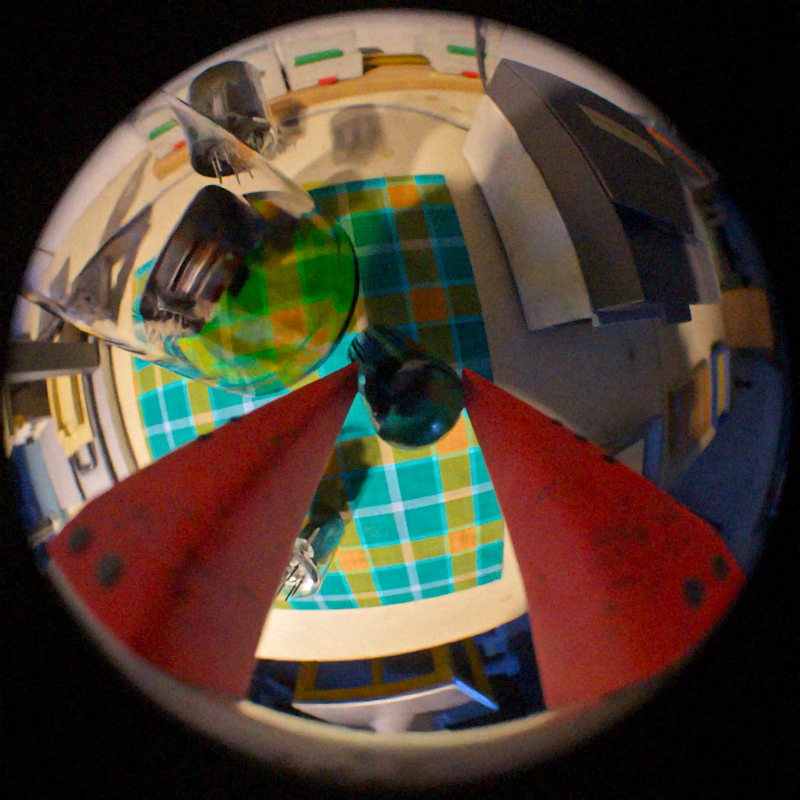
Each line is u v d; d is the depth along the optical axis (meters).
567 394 0.176
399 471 0.169
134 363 0.144
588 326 0.170
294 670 1.311
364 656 0.202
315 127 0.132
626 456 0.184
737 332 0.199
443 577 0.184
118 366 0.146
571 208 0.080
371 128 0.137
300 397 0.063
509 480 0.052
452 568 0.183
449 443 0.169
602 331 0.172
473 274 0.156
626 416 0.184
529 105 0.057
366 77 0.107
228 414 0.157
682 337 0.224
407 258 0.152
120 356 0.145
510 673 0.846
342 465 0.166
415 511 0.174
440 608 0.195
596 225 0.072
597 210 0.067
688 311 0.083
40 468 0.135
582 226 0.080
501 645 1.376
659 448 0.194
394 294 0.155
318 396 0.064
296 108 0.123
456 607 0.197
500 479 0.057
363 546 0.175
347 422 0.163
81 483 0.141
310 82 0.098
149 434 0.153
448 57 0.082
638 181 0.053
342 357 0.158
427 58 0.101
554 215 0.094
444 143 0.143
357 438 0.165
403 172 0.146
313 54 0.065
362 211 0.145
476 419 0.082
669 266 0.076
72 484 0.139
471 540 0.181
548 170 0.079
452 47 0.068
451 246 0.153
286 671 1.314
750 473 0.367
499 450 0.060
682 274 0.078
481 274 0.161
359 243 0.149
